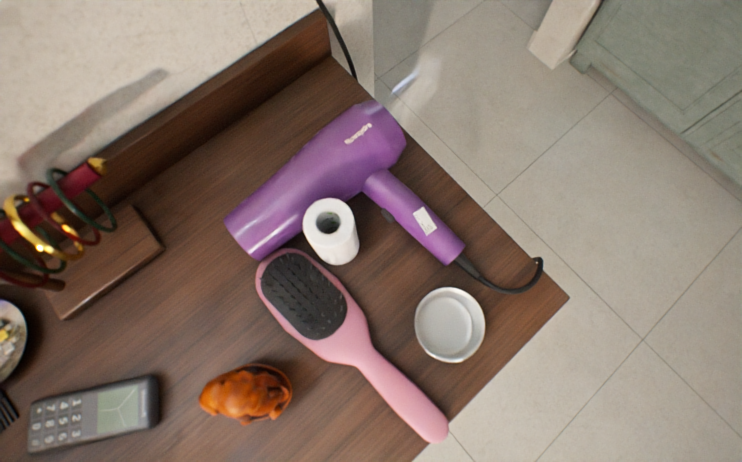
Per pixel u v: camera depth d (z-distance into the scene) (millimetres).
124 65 323
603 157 1327
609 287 1191
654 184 1298
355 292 387
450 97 1395
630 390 1102
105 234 390
